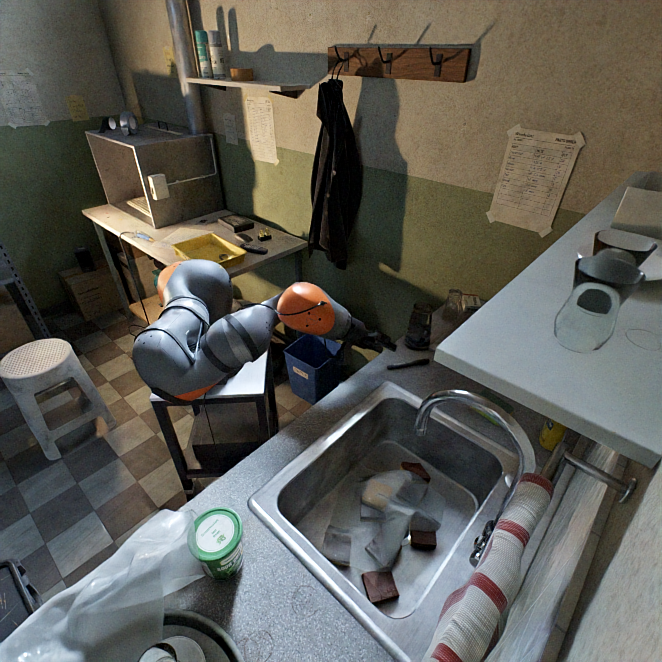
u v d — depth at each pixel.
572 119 1.131
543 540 0.773
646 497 0.291
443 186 1.483
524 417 1.068
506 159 1.292
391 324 1.987
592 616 0.266
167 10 1.909
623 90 1.032
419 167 1.515
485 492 1.013
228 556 0.684
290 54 1.694
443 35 1.262
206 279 1.295
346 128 1.563
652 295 0.499
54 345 1.967
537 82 1.149
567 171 1.191
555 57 1.097
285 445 0.988
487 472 1.002
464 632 0.253
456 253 1.567
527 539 0.304
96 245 3.113
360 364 2.303
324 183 1.702
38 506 1.799
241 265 1.883
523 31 1.120
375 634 0.669
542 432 0.985
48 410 2.270
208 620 0.668
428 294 1.748
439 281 1.679
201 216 2.417
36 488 1.871
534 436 1.016
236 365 1.029
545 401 0.351
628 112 1.043
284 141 1.941
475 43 1.212
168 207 2.241
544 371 0.381
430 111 1.395
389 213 1.702
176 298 1.180
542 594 0.442
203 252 1.986
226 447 1.716
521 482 0.351
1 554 1.629
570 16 1.039
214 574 0.713
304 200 2.026
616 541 0.307
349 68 1.514
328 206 1.697
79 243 3.017
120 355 2.676
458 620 0.259
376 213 1.750
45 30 2.402
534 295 0.498
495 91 1.231
